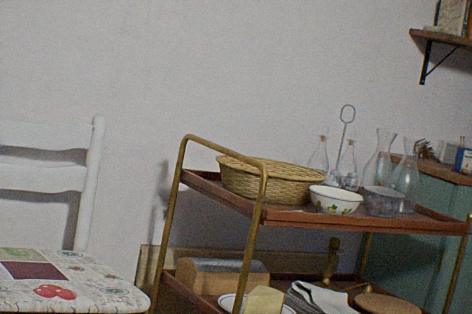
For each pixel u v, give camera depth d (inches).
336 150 99.01
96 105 84.36
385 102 100.97
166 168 89.36
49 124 79.73
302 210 78.00
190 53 87.78
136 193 88.41
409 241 95.34
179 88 88.07
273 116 93.99
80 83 83.11
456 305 93.90
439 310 92.31
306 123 96.22
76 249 81.71
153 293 85.04
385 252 98.83
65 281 69.95
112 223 87.90
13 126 78.22
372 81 99.37
